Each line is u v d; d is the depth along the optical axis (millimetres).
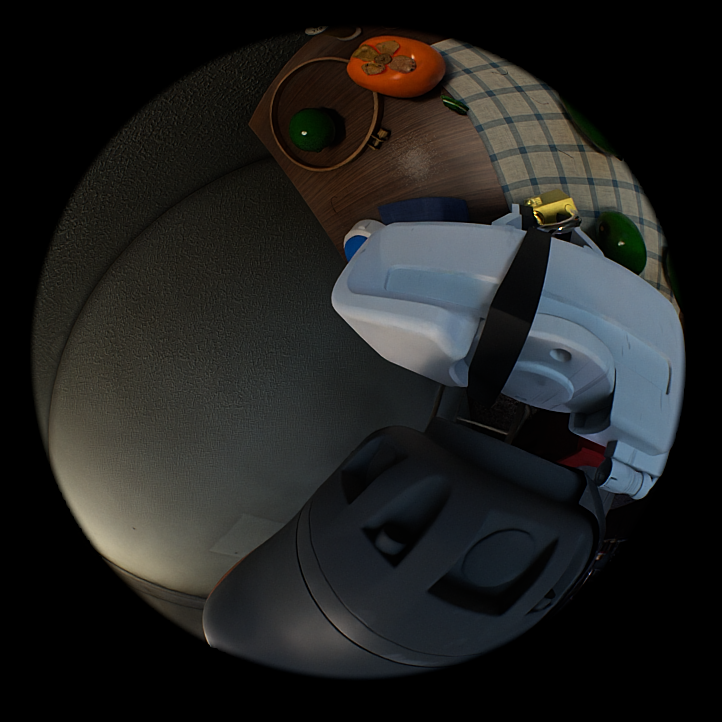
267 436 539
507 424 1647
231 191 346
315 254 552
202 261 356
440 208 160
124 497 185
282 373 549
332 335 640
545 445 720
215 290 395
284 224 470
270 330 508
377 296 70
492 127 60
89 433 139
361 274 89
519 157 69
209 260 367
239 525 474
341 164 165
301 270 535
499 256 60
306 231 517
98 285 161
